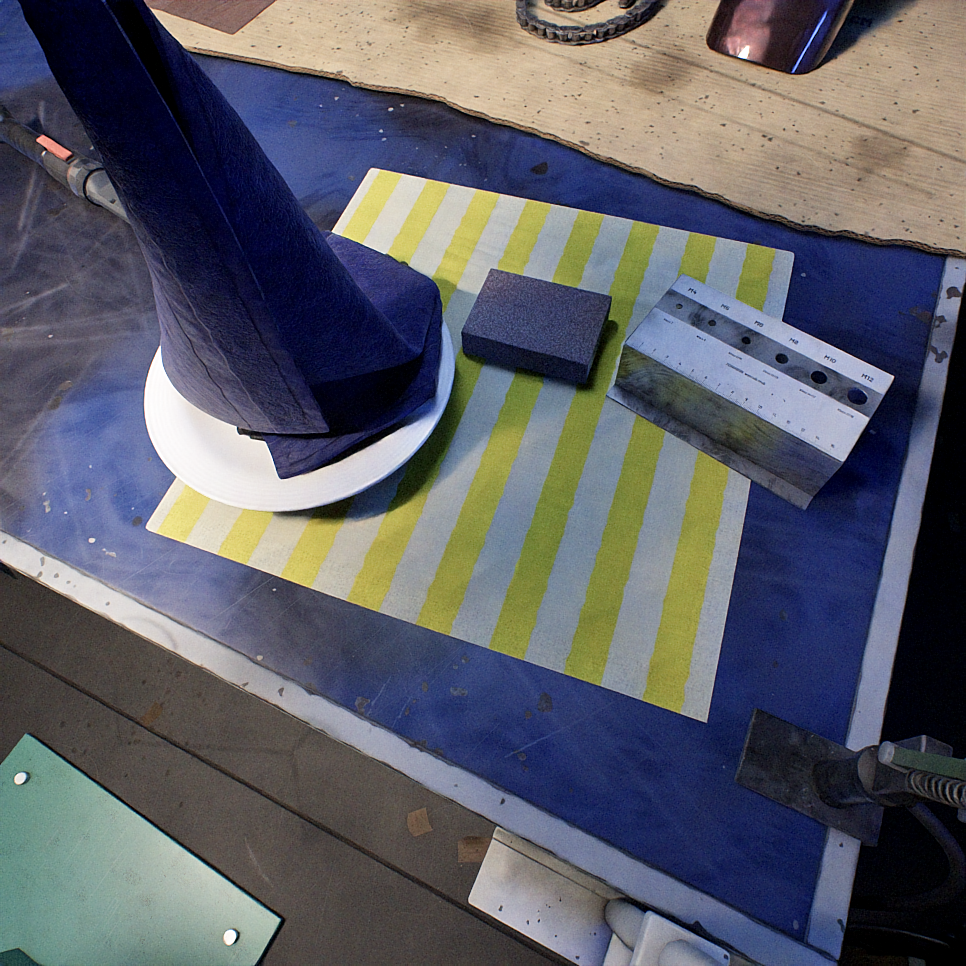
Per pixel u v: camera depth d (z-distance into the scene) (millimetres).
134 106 280
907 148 613
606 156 626
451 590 448
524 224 605
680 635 427
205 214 317
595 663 421
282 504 450
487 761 398
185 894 982
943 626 1125
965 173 594
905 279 556
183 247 328
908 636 1120
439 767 398
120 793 1061
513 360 524
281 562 462
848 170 603
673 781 389
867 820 371
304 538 470
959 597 1146
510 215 611
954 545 1190
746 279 563
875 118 634
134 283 594
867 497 466
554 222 604
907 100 644
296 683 425
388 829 1020
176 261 334
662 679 415
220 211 317
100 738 1101
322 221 620
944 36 689
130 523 483
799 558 448
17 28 797
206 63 746
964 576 1163
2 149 691
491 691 417
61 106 721
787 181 600
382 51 721
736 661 419
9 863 1011
